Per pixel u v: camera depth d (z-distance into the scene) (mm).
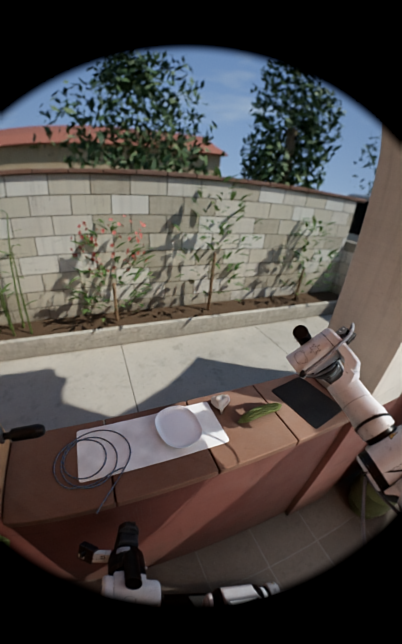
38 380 2213
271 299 3770
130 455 710
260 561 1122
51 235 2421
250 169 5060
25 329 2614
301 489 1209
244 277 3521
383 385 819
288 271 3753
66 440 739
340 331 636
